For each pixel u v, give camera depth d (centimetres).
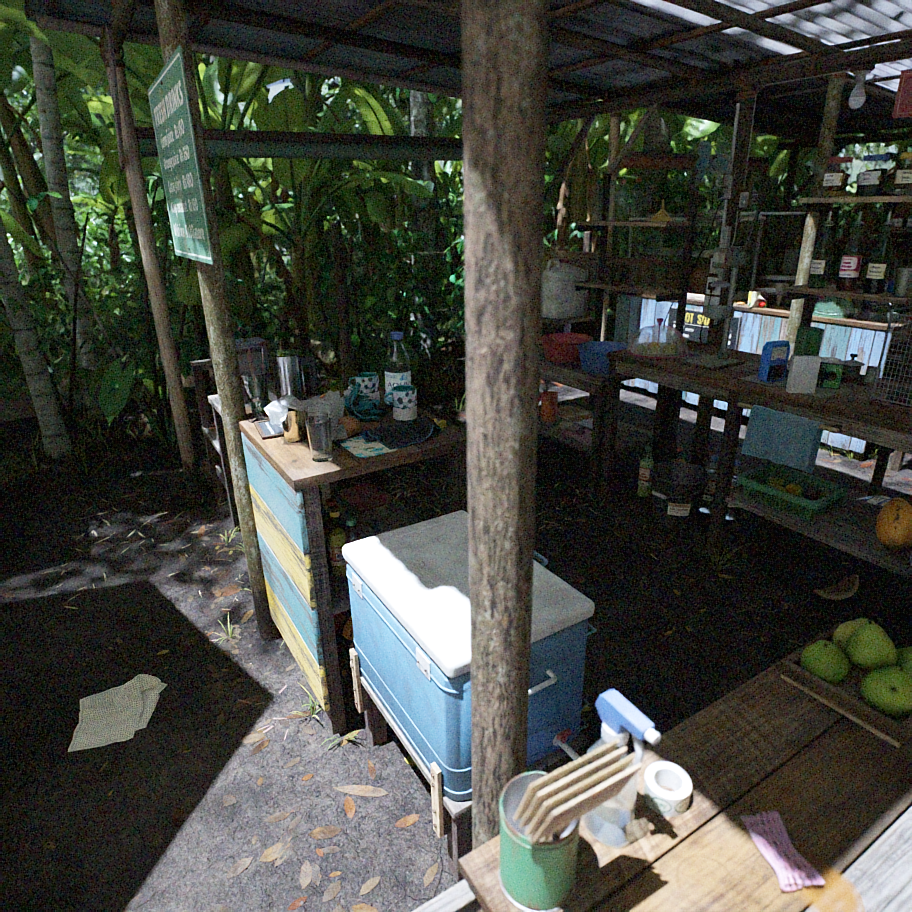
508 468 67.4
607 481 334.3
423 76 359.3
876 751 95.0
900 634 232.6
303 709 205.3
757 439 243.8
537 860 70.7
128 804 172.5
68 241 420.4
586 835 83.6
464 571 154.1
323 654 182.8
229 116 426.9
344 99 719.8
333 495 266.1
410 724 150.2
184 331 528.2
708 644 230.8
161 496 364.8
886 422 206.4
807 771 92.1
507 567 72.2
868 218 804.7
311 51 311.1
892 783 89.5
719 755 95.3
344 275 424.8
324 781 178.8
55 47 365.8
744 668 218.2
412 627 135.3
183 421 343.0
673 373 278.8
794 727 99.9
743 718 102.1
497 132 55.1
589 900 75.6
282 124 460.3
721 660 222.4
